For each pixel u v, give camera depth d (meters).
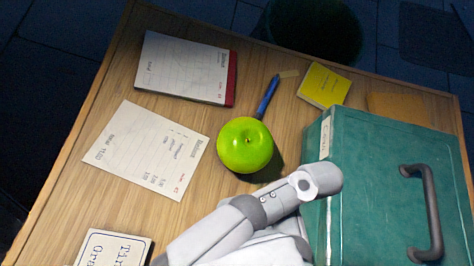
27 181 1.048
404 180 0.390
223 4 1.553
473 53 1.813
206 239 0.127
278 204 0.151
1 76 1.161
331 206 0.353
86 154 0.397
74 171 0.388
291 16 0.826
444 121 0.565
